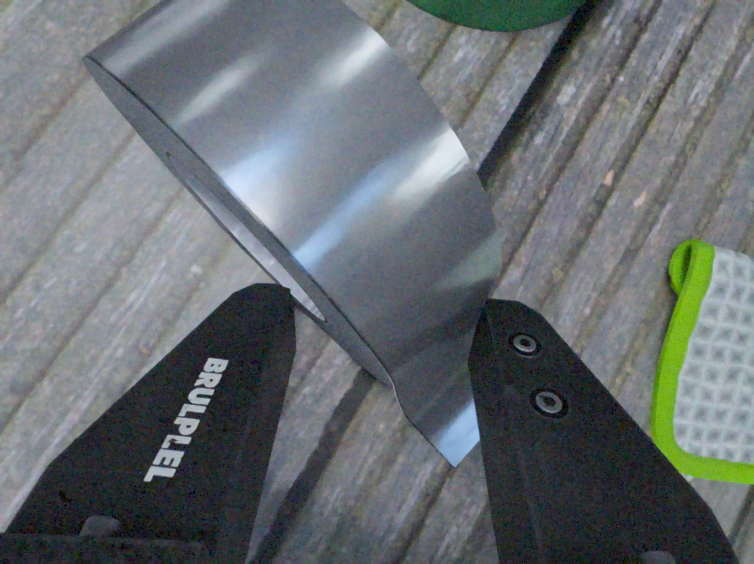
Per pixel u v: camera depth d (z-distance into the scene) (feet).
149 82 0.219
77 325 0.460
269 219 0.213
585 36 0.605
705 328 0.589
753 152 0.656
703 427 0.602
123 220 0.474
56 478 0.274
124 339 0.468
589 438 0.318
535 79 0.586
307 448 0.502
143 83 0.219
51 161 0.462
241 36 0.225
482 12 0.538
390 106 0.228
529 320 0.410
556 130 0.589
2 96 0.456
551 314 0.574
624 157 0.609
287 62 0.221
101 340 0.464
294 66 0.221
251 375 0.342
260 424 0.336
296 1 0.230
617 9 0.618
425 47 0.556
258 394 0.329
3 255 0.449
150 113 0.218
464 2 0.525
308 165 0.217
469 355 0.471
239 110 0.214
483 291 0.328
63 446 0.452
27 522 0.254
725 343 0.592
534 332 0.398
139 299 0.473
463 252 0.270
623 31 0.619
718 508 0.613
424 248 0.251
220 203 0.410
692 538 0.269
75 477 0.275
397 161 0.231
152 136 0.306
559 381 0.356
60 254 0.460
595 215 0.595
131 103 0.250
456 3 0.529
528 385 0.351
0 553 0.222
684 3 0.643
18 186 0.455
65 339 0.457
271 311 0.398
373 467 0.516
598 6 0.612
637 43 0.622
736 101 0.654
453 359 0.489
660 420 0.590
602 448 0.312
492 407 0.373
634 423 0.330
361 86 0.225
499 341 0.386
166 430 0.303
